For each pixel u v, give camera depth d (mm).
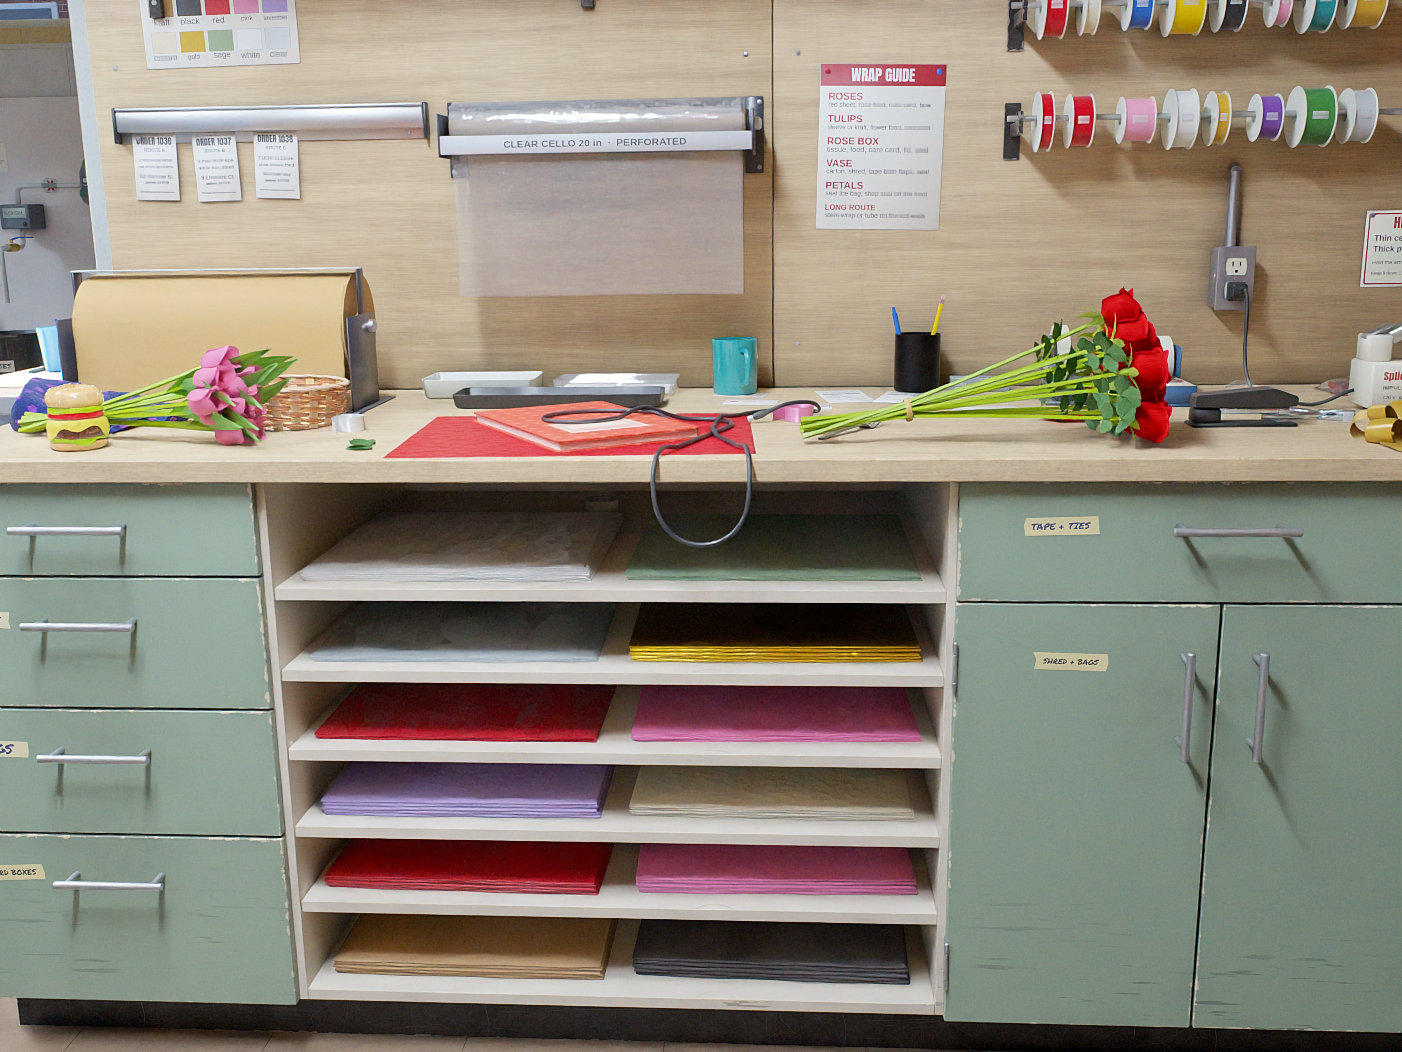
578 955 2078
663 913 1978
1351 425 1877
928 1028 2042
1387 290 2378
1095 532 1787
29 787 1974
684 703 2083
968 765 1871
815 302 2448
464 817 2006
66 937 2026
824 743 1950
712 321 2468
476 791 2036
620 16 2361
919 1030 2044
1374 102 2208
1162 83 2327
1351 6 2188
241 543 1869
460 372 2491
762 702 2081
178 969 2025
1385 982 1901
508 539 2104
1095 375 1840
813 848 2099
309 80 2420
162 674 1921
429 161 2438
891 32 2337
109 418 1990
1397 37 2286
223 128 2429
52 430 1896
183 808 1965
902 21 2332
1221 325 2410
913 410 1857
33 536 1887
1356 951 1894
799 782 2073
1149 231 2382
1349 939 1891
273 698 1933
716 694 2119
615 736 1987
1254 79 2315
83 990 2044
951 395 1866
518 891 2024
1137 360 1767
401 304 2498
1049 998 1941
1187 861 1881
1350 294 2383
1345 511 1759
